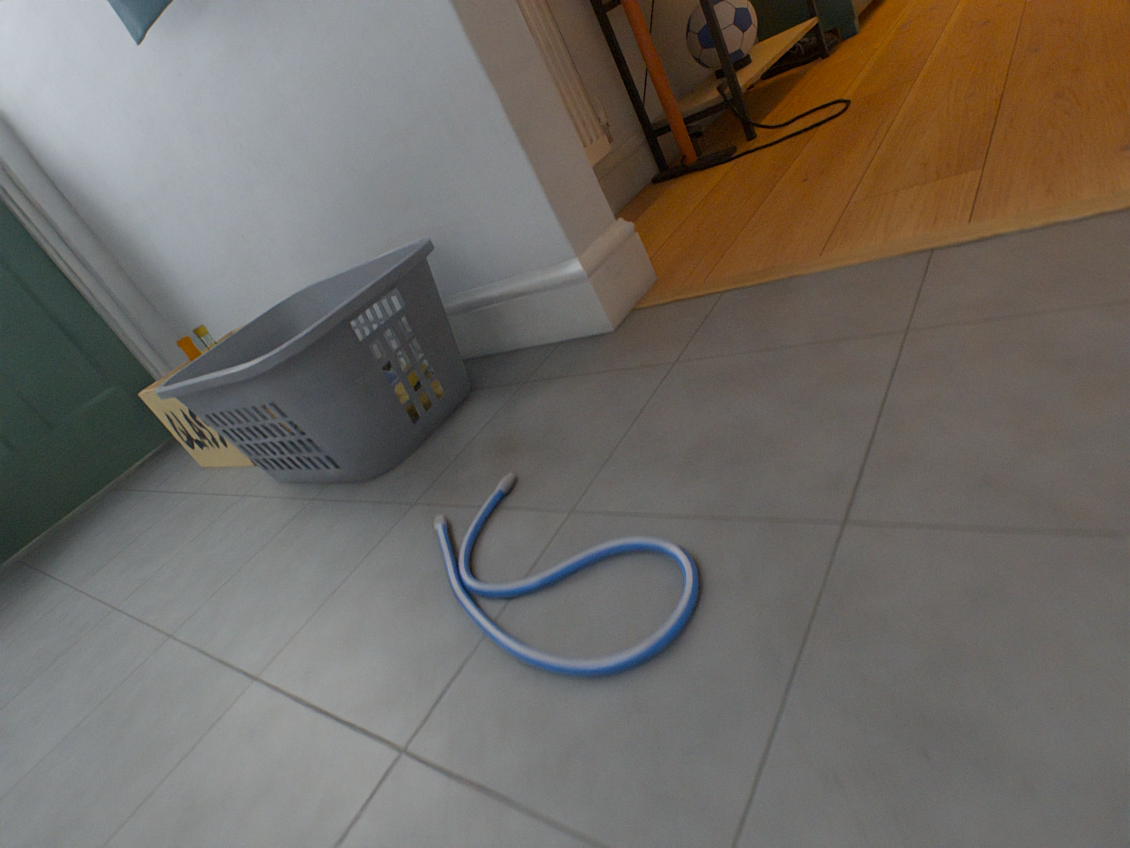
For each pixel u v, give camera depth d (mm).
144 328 2078
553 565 681
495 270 1207
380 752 578
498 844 453
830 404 681
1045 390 555
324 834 532
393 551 864
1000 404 567
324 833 533
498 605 670
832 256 957
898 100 1463
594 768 467
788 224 1155
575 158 1105
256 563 1042
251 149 1347
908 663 422
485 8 966
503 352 1313
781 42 2109
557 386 1050
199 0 1158
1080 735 345
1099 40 1180
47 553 1755
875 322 767
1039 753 347
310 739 636
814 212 1144
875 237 950
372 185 1231
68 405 2019
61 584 1457
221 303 1845
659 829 410
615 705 503
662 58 2103
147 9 1111
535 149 1032
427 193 1172
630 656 520
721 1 1932
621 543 639
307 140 1245
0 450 1891
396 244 1302
